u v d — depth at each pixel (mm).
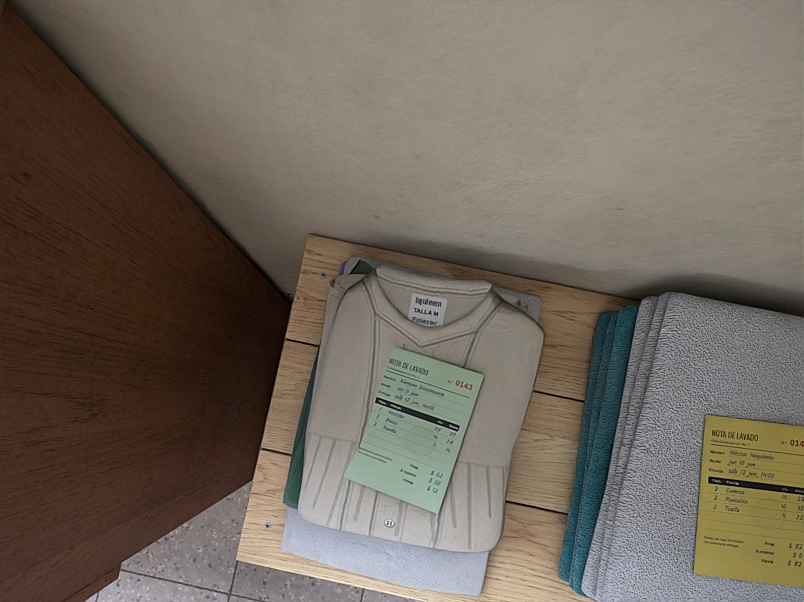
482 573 457
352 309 427
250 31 225
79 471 359
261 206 456
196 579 917
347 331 423
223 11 216
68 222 294
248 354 728
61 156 277
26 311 275
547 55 202
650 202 302
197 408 568
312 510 417
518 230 387
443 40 206
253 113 296
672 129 231
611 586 371
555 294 493
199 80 273
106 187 322
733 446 373
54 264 289
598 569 404
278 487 482
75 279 311
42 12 243
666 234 340
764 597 366
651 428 377
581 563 425
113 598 916
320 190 390
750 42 176
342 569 459
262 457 484
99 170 312
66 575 370
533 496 479
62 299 303
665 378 378
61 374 316
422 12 194
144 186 366
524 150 274
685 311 382
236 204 465
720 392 377
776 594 366
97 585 423
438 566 458
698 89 203
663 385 378
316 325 493
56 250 289
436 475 402
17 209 254
